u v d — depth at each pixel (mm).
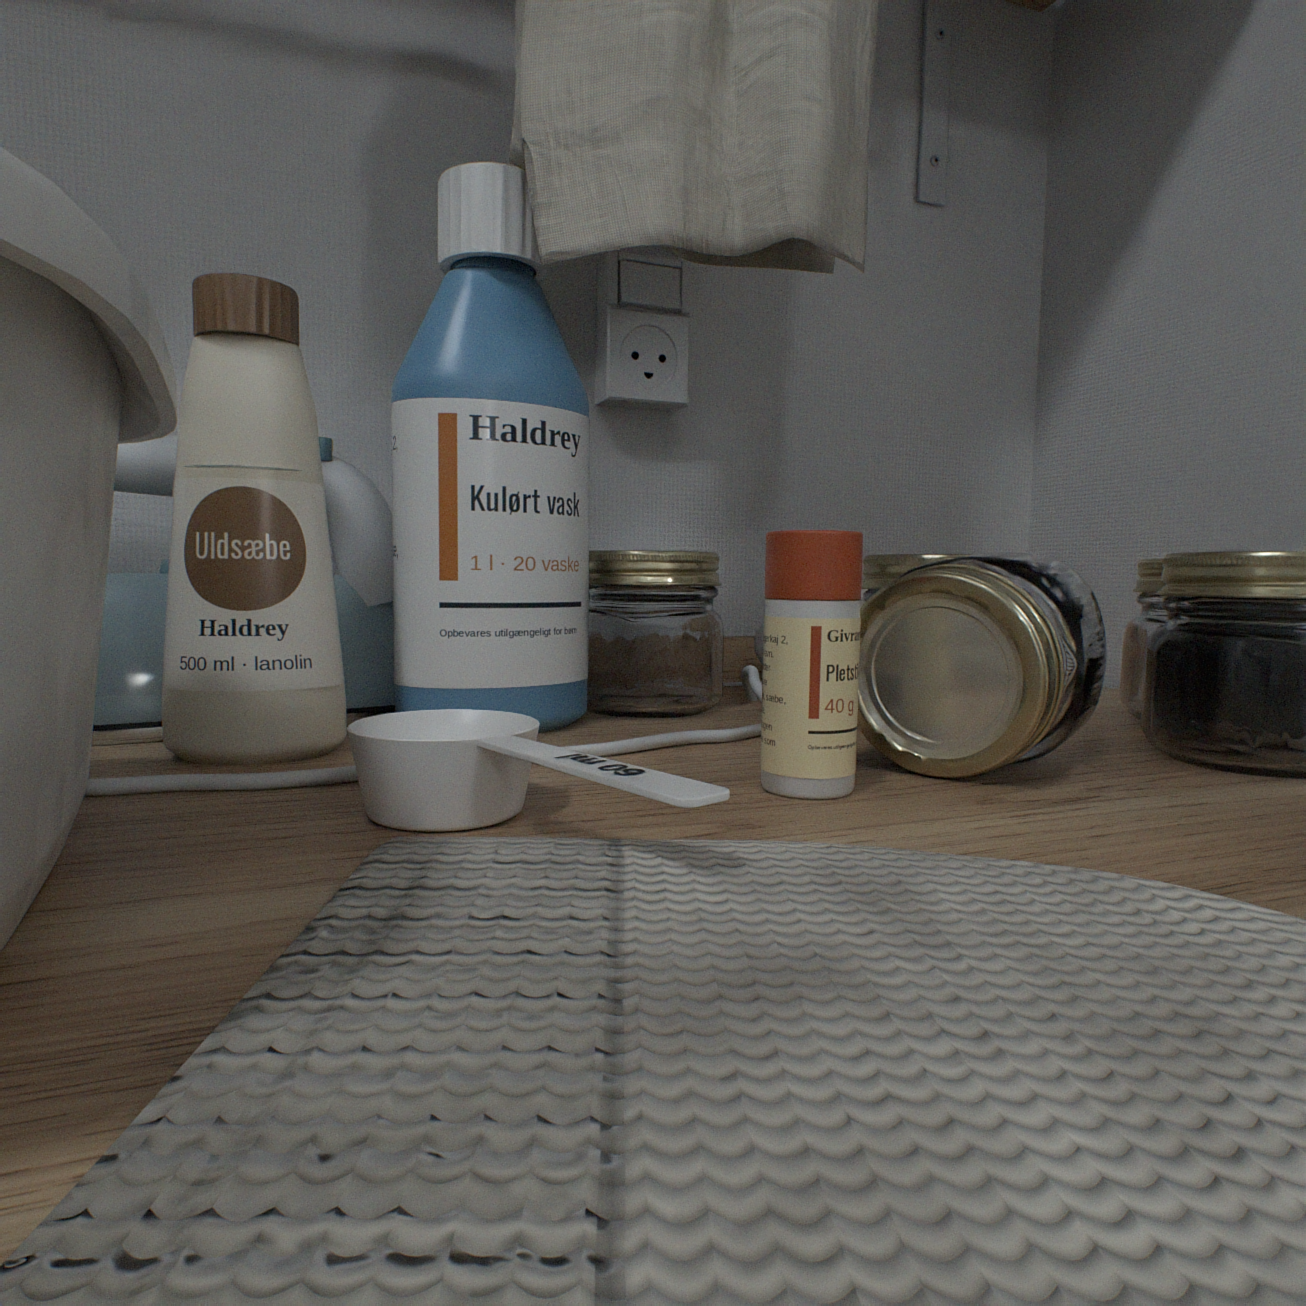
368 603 469
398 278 550
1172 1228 97
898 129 669
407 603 421
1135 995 152
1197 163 604
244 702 357
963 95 688
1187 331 613
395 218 546
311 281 532
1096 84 677
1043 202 724
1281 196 553
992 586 330
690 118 395
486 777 271
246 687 356
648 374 596
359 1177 102
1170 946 173
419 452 411
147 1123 112
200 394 353
